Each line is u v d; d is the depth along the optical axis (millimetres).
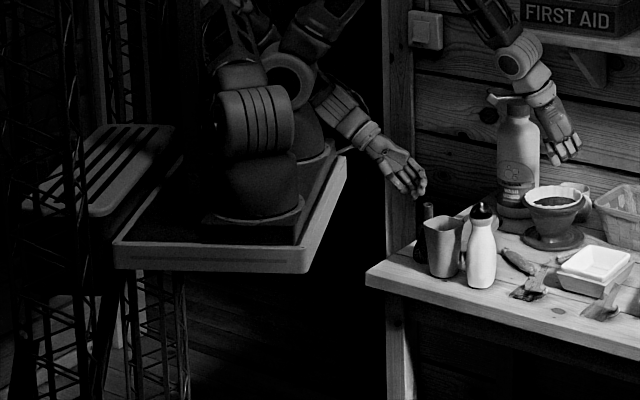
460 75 2870
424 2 2881
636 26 2558
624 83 2662
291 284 4045
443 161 2941
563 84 2738
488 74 2831
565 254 2501
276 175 2229
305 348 3654
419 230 3017
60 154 2177
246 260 2207
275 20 4541
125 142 2529
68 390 3444
